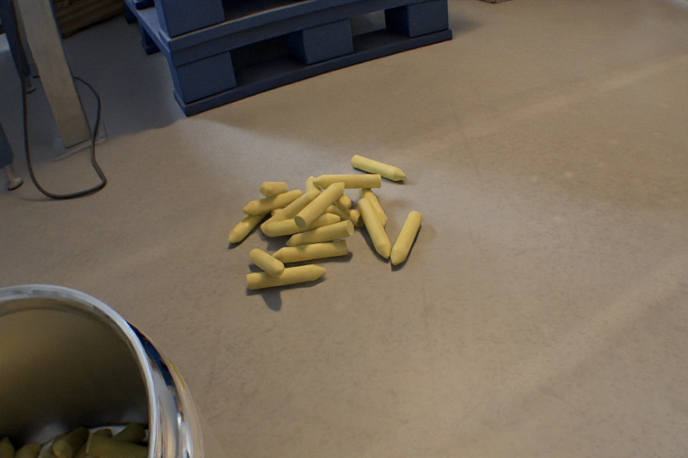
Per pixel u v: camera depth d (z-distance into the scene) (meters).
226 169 0.836
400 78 1.045
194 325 0.576
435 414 0.457
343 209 0.669
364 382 0.495
